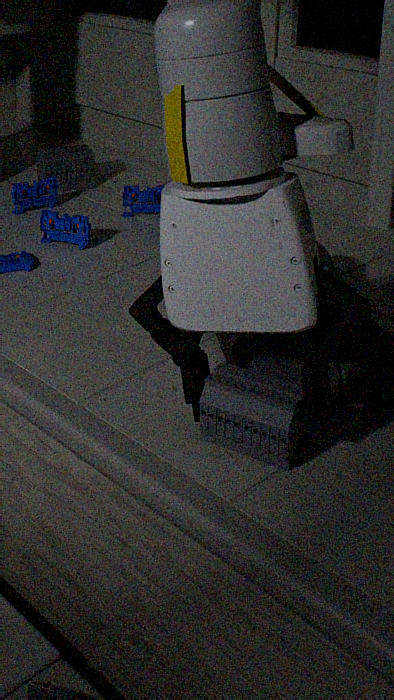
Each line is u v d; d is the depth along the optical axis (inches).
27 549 32.49
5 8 50.19
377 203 24.56
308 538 22.91
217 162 23.63
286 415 24.93
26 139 53.39
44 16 52.64
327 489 24.54
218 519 23.58
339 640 20.92
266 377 26.19
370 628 20.45
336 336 24.54
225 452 26.02
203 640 26.09
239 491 24.52
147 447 26.30
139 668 28.75
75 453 28.07
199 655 26.37
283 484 24.74
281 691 24.12
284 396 25.31
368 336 28.65
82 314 33.58
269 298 24.48
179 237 25.07
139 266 37.16
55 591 31.62
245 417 25.37
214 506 24.02
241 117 23.46
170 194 25.05
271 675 24.28
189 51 23.39
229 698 25.76
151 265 37.22
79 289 35.43
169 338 26.48
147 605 27.76
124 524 27.81
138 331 32.33
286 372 27.41
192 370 26.08
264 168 23.80
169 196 25.02
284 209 23.91
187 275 25.21
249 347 28.18
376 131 24.10
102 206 43.30
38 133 54.41
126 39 47.92
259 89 23.82
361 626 20.53
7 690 28.68
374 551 22.49
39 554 31.93
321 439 26.49
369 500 24.13
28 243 39.59
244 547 22.75
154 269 36.87
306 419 25.16
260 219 24.08
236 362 28.25
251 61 23.48
